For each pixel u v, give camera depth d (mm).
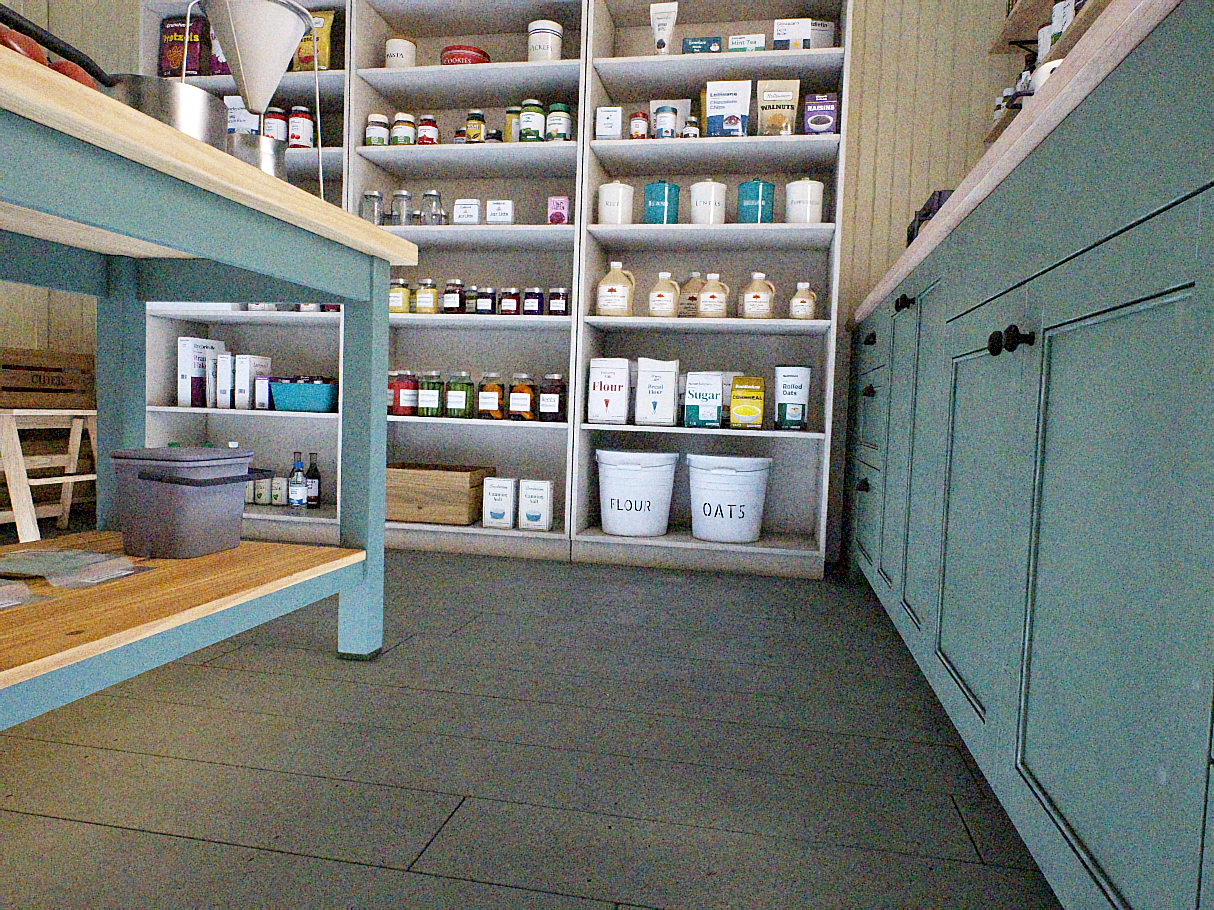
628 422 2928
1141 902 619
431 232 2963
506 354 3275
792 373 2736
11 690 908
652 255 3146
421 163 3087
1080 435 783
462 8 3023
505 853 995
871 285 3025
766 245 2974
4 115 866
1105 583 710
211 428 3541
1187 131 588
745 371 3100
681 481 3166
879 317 2252
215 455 1554
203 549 1559
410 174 3242
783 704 1544
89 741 1270
